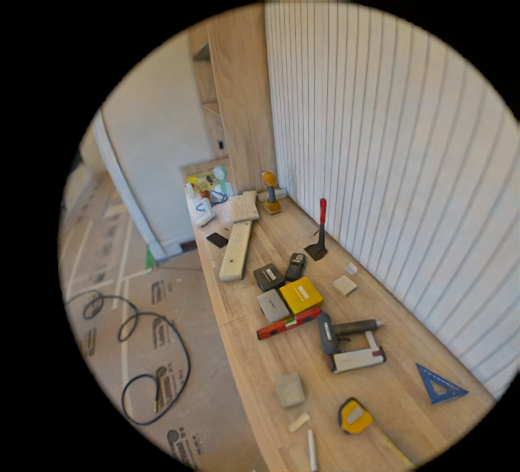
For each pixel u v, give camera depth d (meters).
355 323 0.695
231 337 0.703
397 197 0.654
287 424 0.515
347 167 0.816
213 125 1.852
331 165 0.900
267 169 1.433
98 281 2.066
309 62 0.775
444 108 0.433
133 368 1.419
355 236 0.920
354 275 0.899
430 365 0.613
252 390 0.579
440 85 0.417
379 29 0.473
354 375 0.606
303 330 0.719
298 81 0.887
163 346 1.568
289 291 0.800
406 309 0.769
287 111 1.067
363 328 0.685
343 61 0.630
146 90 1.455
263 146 1.330
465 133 0.415
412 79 0.468
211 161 2.022
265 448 0.471
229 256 0.947
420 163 0.541
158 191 1.956
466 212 0.477
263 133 1.283
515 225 0.386
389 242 0.748
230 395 1.325
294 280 0.864
